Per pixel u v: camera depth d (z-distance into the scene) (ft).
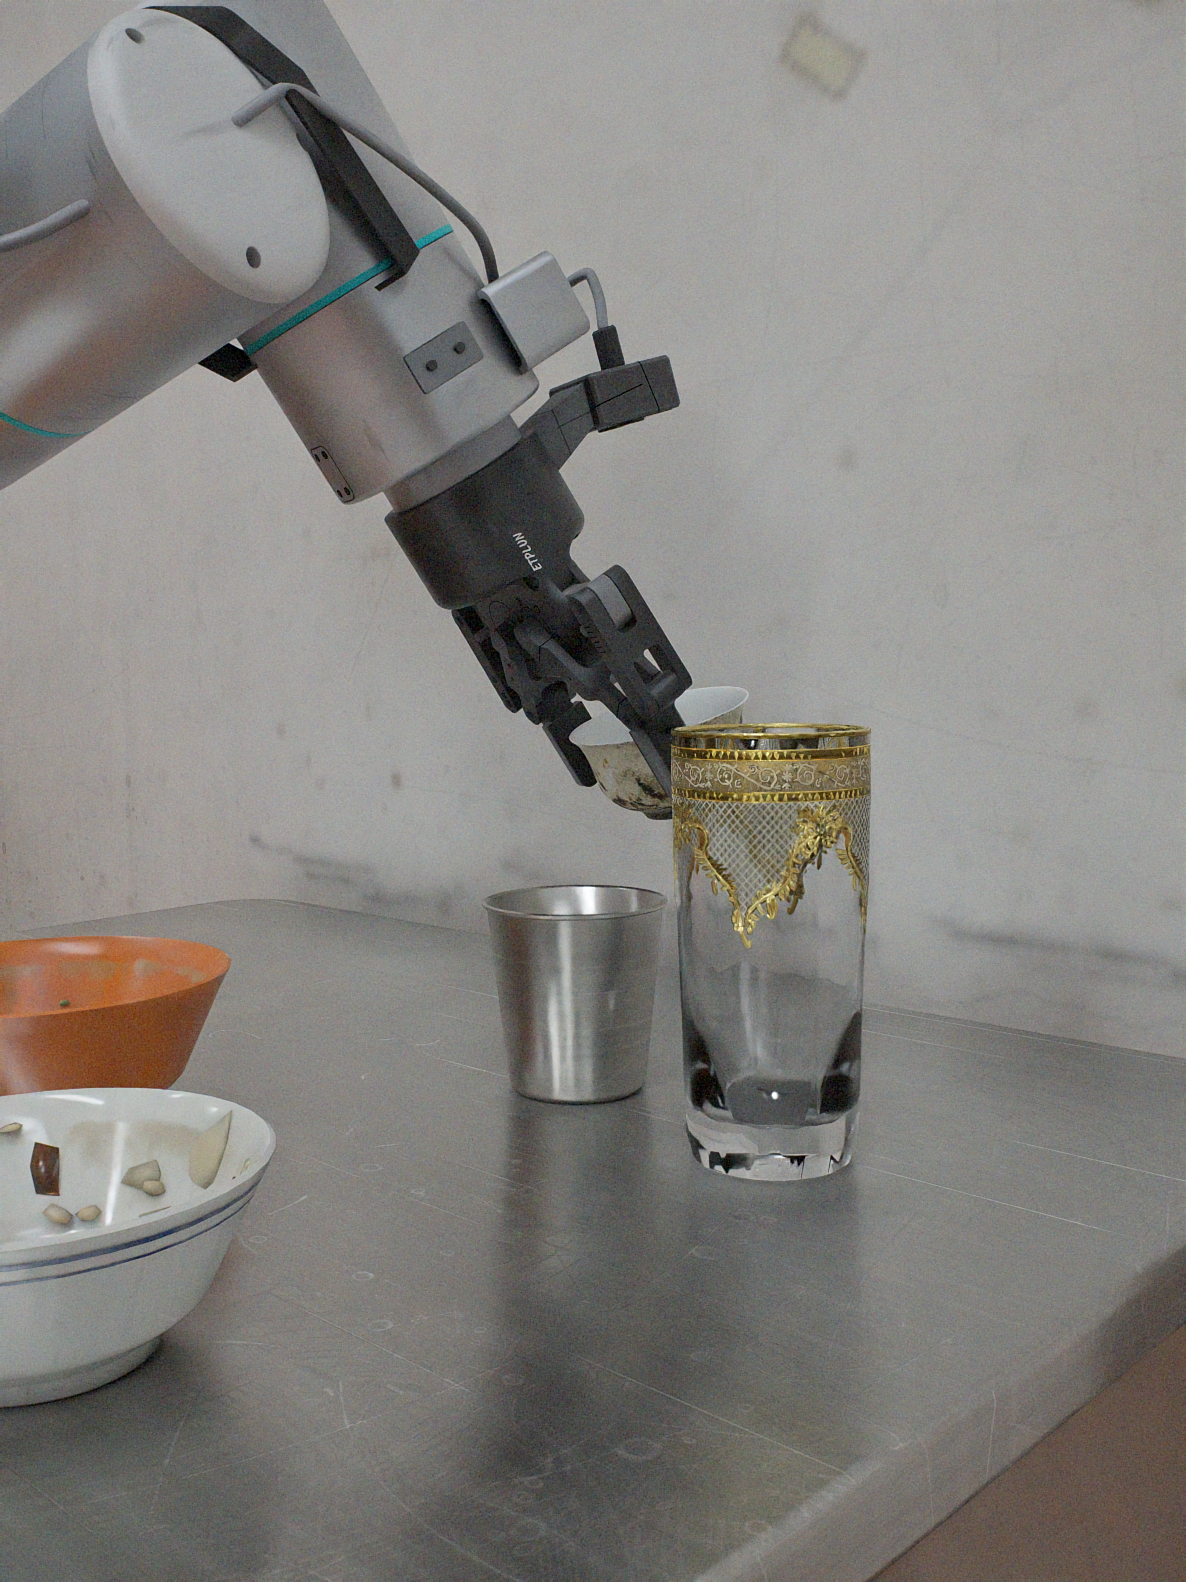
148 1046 1.761
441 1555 0.975
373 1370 1.228
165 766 4.118
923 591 2.452
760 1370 1.218
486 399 1.935
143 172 1.506
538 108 2.958
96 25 4.059
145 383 1.752
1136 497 2.197
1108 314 2.204
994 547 2.359
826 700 2.600
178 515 3.972
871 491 2.505
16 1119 1.416
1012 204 2.293
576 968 1.892
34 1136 1.415
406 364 1.889
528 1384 1.201
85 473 4.291
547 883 3.115
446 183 3.158
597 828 3.004
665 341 2.784
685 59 2.700
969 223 2.344
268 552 3.705
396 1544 0.988
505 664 2.245
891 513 2.482
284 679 3.701
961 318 2.367
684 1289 1.375
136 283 1.586
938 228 2.382
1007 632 2.355
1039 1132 1.802
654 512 2.835
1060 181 2.238
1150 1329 1.411
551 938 1.887
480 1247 1.478
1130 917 2.254
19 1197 1.392
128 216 1.532
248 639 3.794
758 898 1.600
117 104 1.499
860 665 2.547
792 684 2.647
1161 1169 1.669
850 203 2.489
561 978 1.896
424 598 3.313
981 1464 1.182
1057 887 2.331
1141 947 2.246
